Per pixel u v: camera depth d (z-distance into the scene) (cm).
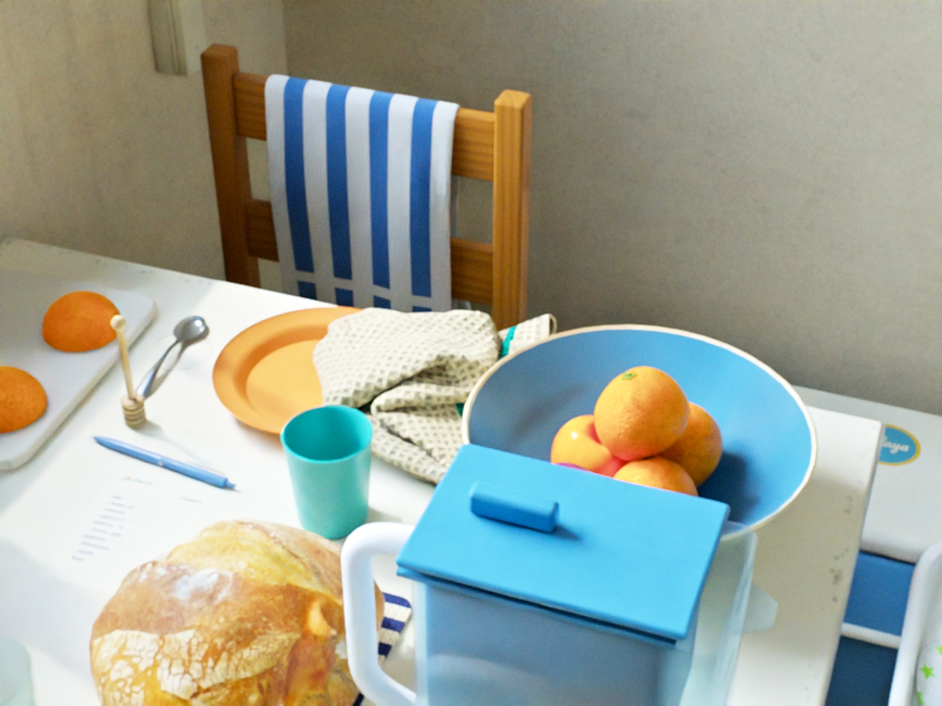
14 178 150.9
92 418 126.3
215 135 164.0
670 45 184.0
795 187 188.8
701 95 186.3
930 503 177.3
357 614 87.4
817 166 186.1
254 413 123.9
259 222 169.9
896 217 186.2
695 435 112.8
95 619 107.1
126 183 171.9
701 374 121.0
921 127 178.4
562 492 81.2
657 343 122.1
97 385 130.1
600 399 110.8
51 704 100.6
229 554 97.8
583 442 112.3
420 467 117.2
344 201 162.0
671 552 77.3
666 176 194.6
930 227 185.3
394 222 160.6
